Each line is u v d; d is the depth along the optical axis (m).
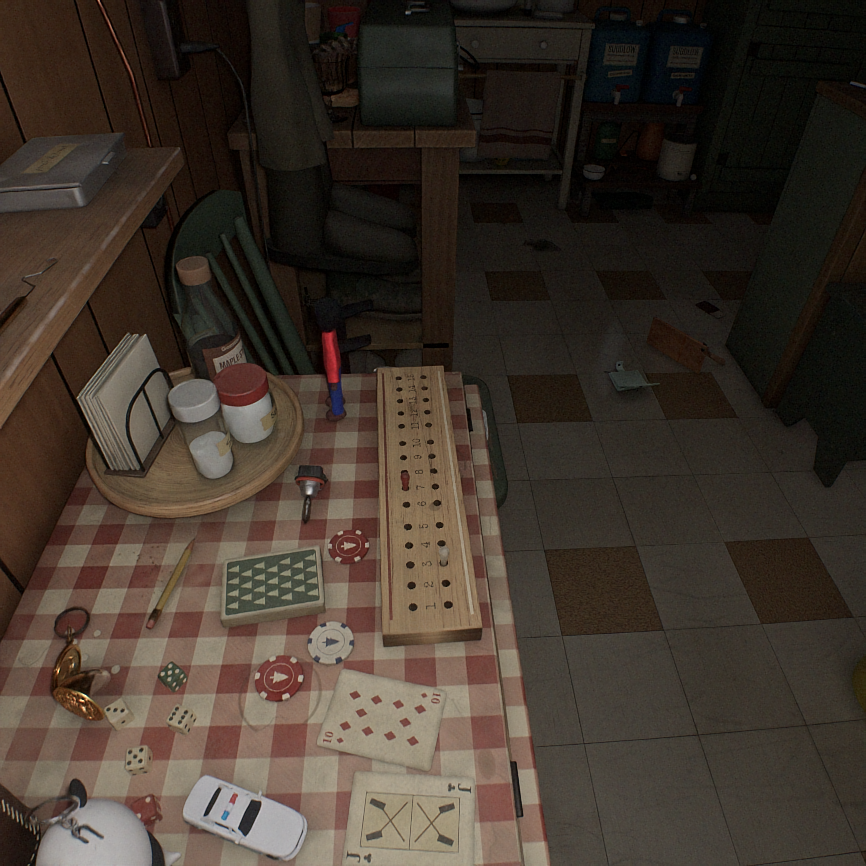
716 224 2.895
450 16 1.250
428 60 1.207
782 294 1.801
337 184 1.242
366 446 0.698
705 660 1.292
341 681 0.497
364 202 1.245
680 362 2.064
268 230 1.436
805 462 1.733
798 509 1.604
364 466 0.675
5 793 0.376
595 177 2.776
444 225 1.453
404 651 0.519
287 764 0.450
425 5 1.280
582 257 2.609
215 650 0.515
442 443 0.670
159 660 0.507
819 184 1.607
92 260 0.416
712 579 1.442
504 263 2.555
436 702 0.486
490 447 1.121
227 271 1.271
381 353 2.048
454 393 0.769
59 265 0.409
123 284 0.794
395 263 1.178
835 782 1.108
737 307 2.343
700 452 1.756
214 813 0.402
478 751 0.460
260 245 1.460
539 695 1.235
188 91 1.039
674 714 1.207
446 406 0.714
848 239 1.515
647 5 2.740
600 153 3.004
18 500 0.564
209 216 0.915
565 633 1.337
